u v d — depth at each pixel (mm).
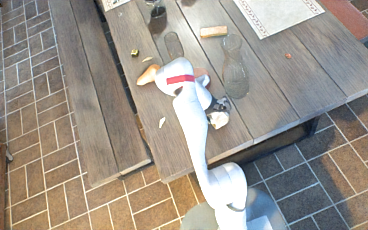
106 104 1703
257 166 1799
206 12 1421
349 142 1740
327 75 1122
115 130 1606
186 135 777
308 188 1675
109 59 1864
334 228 1555
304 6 1294
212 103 949
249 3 1377
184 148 1117
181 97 776
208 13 1414
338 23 1219
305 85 1123
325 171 1696
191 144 762
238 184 723
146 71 1267
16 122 2415
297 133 1778
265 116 1102
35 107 2443
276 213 1372
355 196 1602
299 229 1590
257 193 1433
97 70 1844
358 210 1568
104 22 2737
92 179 1501
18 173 2177
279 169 1761
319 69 1141
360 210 1566
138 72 1344
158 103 1240
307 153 1766
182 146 1123
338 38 1186
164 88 808
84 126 1667
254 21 1320
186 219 1453
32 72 2648
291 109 1091
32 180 2121
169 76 789
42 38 2838
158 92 1266
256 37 1283
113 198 1916
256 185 1748
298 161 1757
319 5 1278
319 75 1129
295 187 1693
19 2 3212
